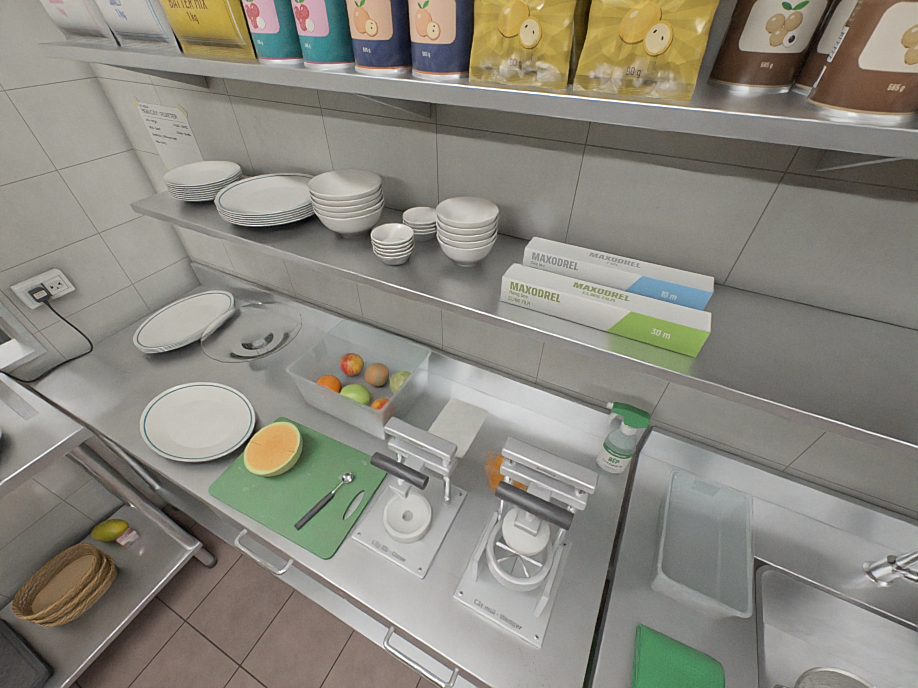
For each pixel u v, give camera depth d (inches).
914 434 19.19
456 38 18.17
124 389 48.46
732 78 17.05
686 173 25.52
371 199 31.20
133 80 44.00
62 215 47.76
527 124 28.11
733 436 36.18
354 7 18.89
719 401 34.63
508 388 45.40
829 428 20.12
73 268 50.30
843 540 35.37
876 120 13.38
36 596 52.14
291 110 36.69
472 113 29.38
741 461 36.76
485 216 29.72
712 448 37.78
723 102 15.54
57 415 42.12
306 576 57.57
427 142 32.43
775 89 16.74
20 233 45.04
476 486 39.15
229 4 22.24
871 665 35.30
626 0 14.52
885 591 32.41
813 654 36.97
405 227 30.70
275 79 22.62
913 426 19.54
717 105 15.16
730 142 23.56
